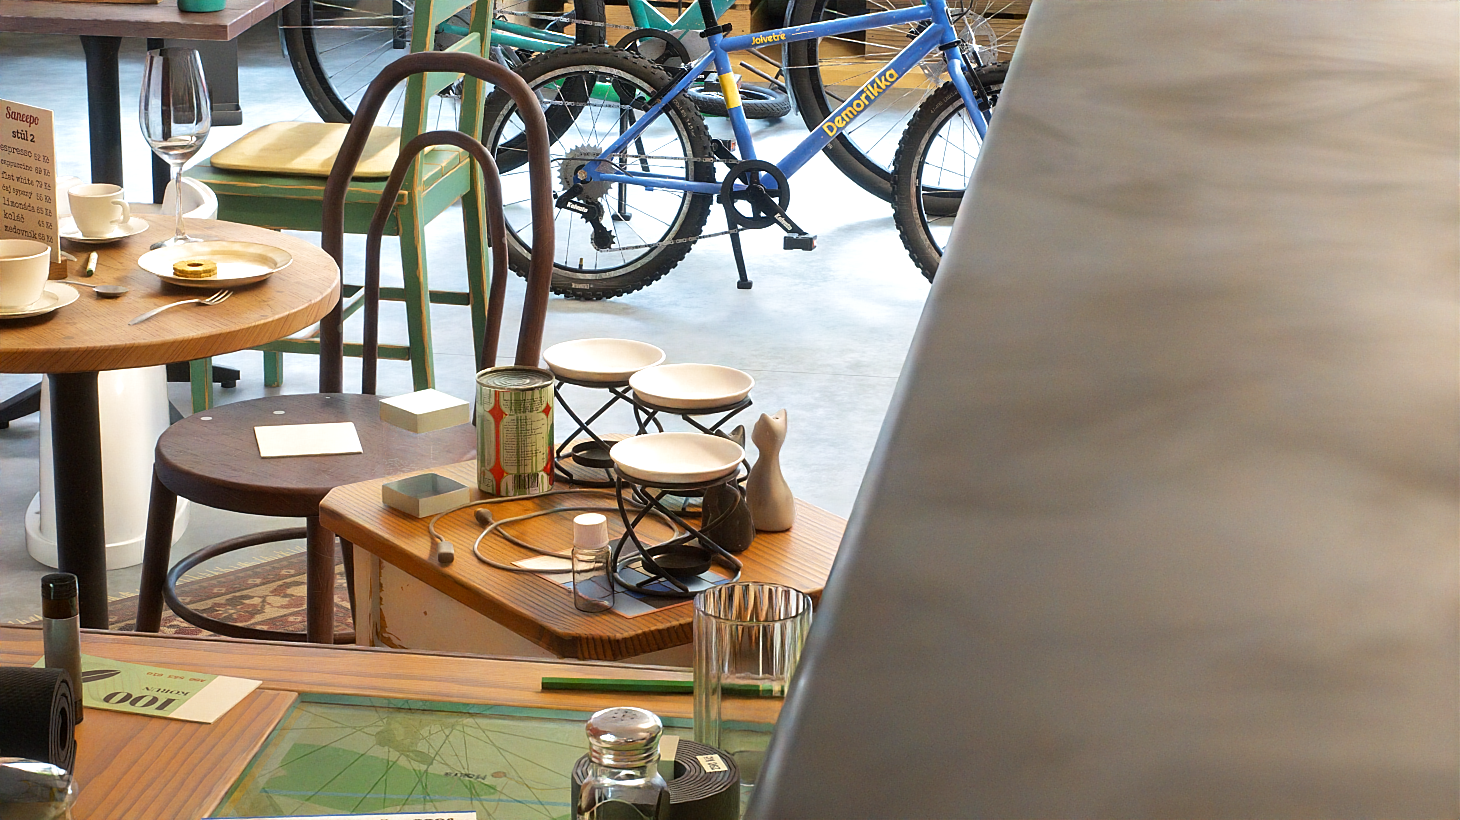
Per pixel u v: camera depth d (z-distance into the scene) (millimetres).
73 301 3574
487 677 1992
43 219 3637
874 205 7286
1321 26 319
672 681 1971
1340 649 158
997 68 6287
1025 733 148
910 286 6617
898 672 155
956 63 6291
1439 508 179
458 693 1967
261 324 3509
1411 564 170
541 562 2978
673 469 2931
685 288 6582
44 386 4969
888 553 171
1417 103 284
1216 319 216
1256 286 224
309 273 3701
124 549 4962
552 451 3167
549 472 3165
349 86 8484
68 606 1889
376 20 9394
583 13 7172
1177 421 194
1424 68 299
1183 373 203
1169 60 301
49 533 4965
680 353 6130
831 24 6336
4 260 3466
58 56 8825
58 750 1784
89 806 1803
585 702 1956
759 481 3062
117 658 2015
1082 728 148
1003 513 177
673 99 6390
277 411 4153
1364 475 184
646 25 7160
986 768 144
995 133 271
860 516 178
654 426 5690
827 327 6315
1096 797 141
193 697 1953
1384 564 170
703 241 6954
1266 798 141
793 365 6062
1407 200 249
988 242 235
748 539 3012
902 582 167
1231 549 172
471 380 5945
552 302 6467
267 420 4116
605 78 8197
